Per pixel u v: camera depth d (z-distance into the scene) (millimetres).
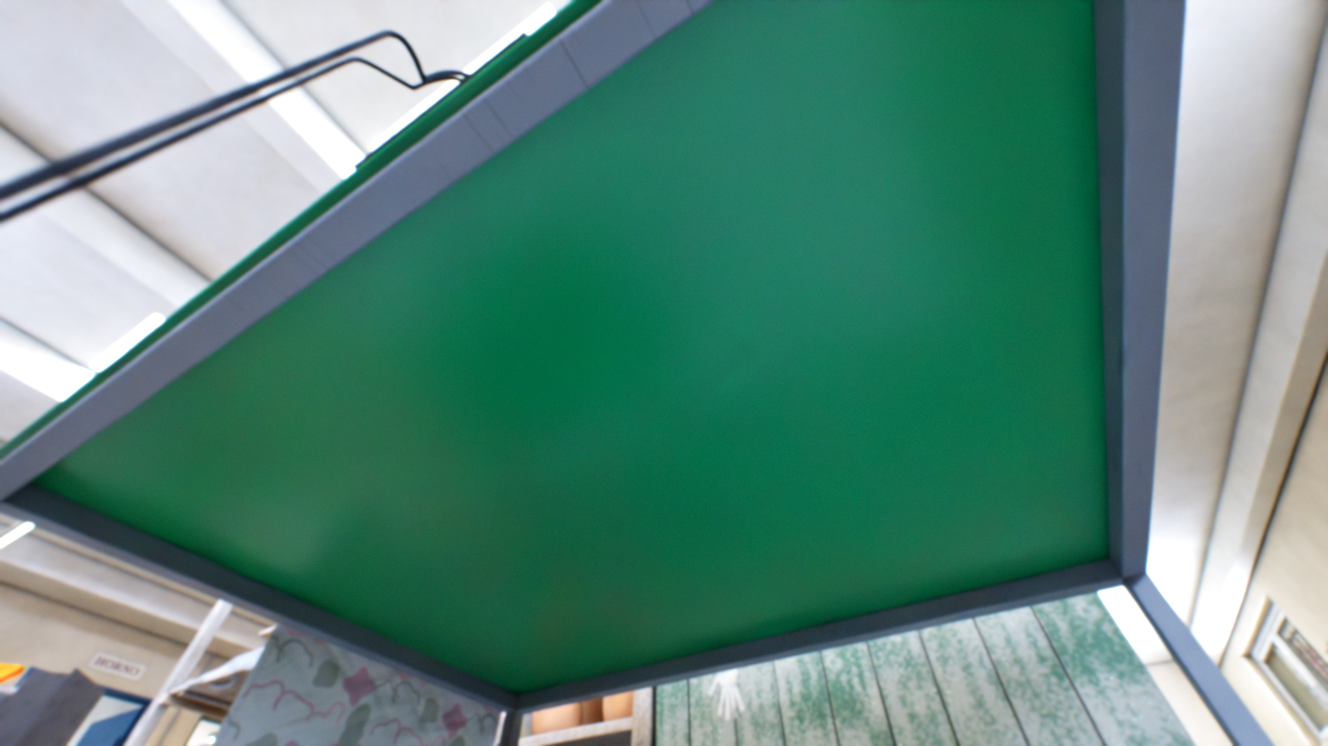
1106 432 558
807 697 948
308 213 394
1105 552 728
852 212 395
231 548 712
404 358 489
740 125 353
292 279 397
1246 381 2819
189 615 4386
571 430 556
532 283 435
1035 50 325
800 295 444
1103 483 622
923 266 426
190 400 524
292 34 1753
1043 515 666
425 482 616
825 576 771
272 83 252
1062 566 754
